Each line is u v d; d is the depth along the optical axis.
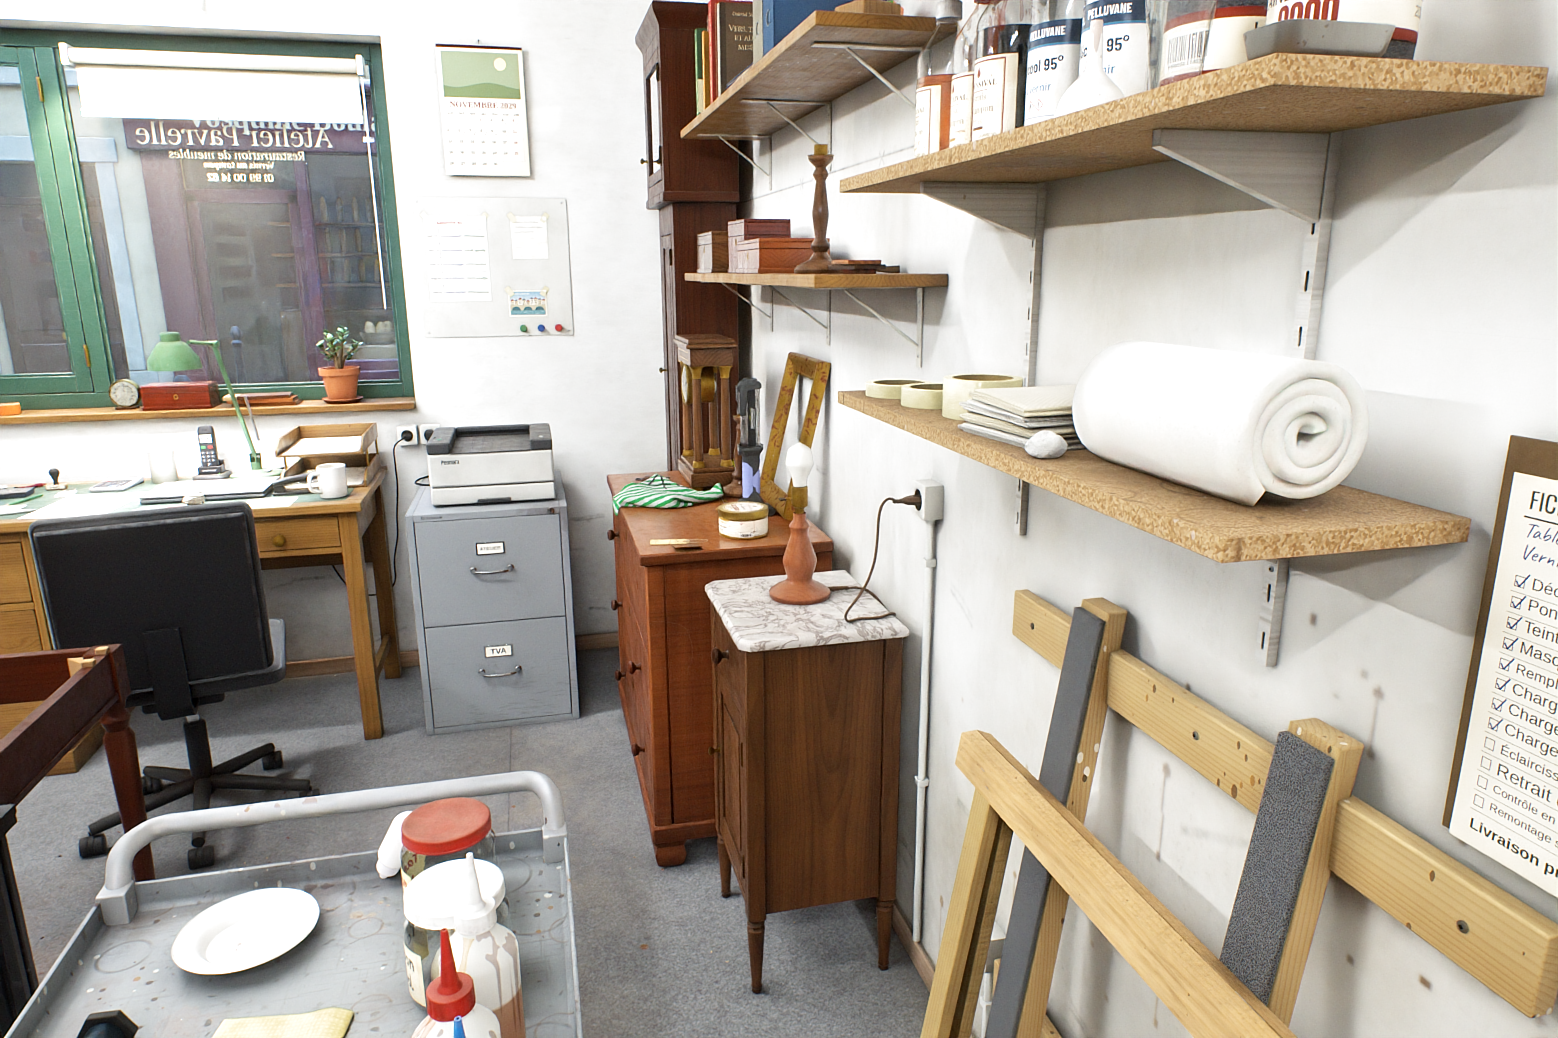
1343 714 0.906
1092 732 1.232
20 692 1.898
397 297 3.439
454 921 0.752
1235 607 1.039
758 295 3.071
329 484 2.893
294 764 2.906
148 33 3.086
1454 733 0.795
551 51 3.260
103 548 2.150
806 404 2.615
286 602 3.470
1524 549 0.711
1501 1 0.719
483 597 3.020
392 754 2.963
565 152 3.343
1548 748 0.703
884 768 1.910
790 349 2.738
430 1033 0.664
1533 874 0.720
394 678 3.517
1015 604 1.443
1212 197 1.032
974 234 1.579
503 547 2.996
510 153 3.287
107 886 0.968
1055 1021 1.487
